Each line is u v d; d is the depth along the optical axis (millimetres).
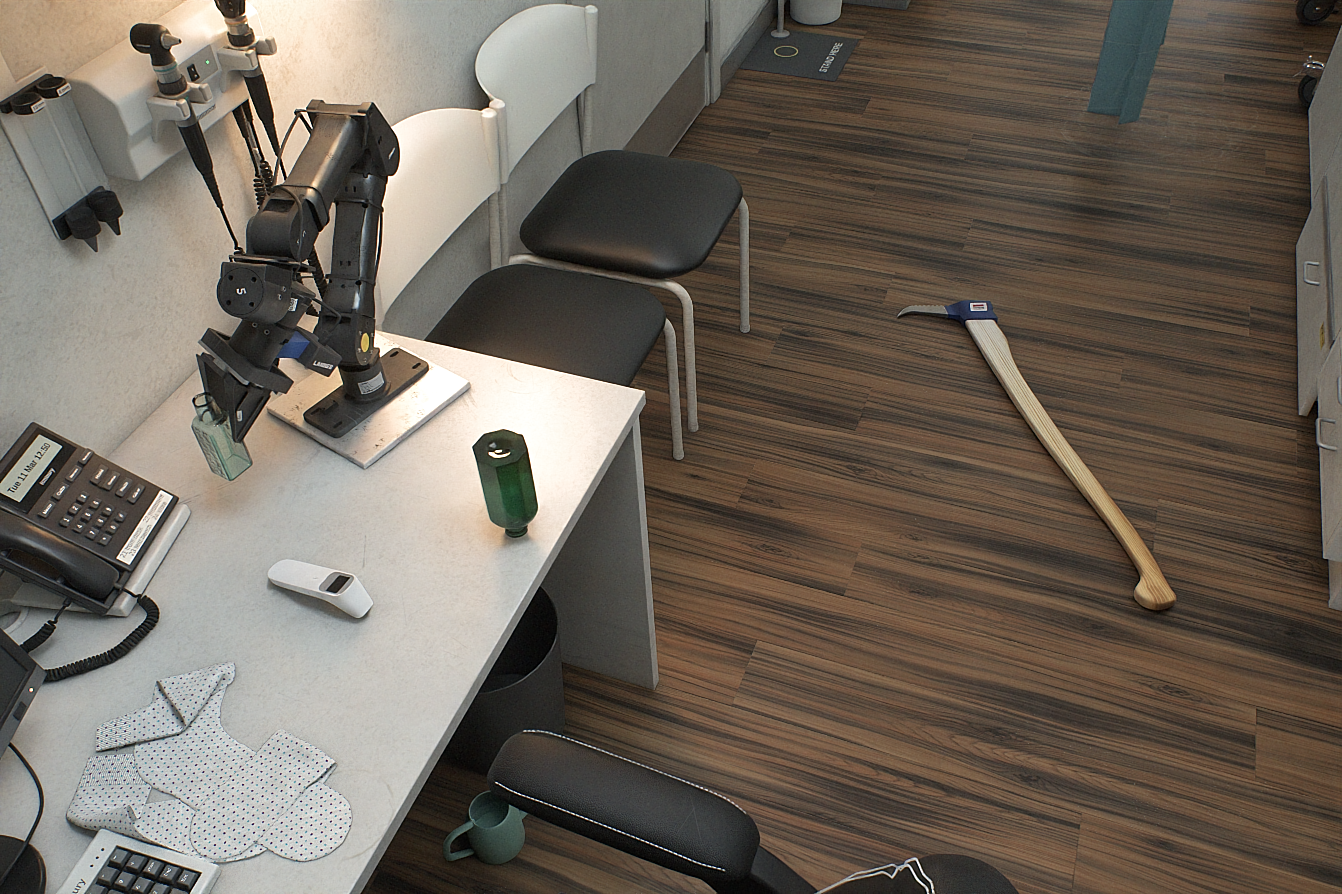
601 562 1929
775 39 4115
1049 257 3102
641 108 3236
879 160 3496
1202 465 2521
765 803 1977
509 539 1468
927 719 2085
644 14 3100
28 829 1200
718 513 2469
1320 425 2286
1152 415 2642
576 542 1916
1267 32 4022
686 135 3647
